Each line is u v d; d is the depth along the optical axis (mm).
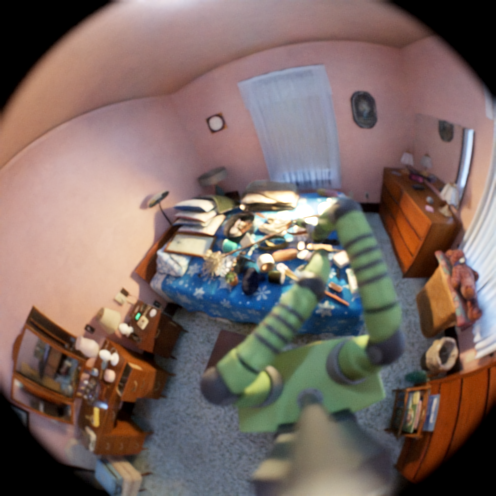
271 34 574
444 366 388
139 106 1159
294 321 391
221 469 501
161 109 1469
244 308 1105
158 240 1692
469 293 359
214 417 958
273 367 497
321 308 892
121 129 1073
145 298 1578
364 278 333
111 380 679
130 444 453
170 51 516
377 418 555
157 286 1499
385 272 305
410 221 1101
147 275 1542
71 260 825
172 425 891
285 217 1634
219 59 972
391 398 623
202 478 389
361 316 785
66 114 384
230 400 304
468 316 358
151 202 1538
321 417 115
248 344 374
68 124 494
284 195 1696
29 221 410
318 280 444
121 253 1328
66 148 590
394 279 1365
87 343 642
